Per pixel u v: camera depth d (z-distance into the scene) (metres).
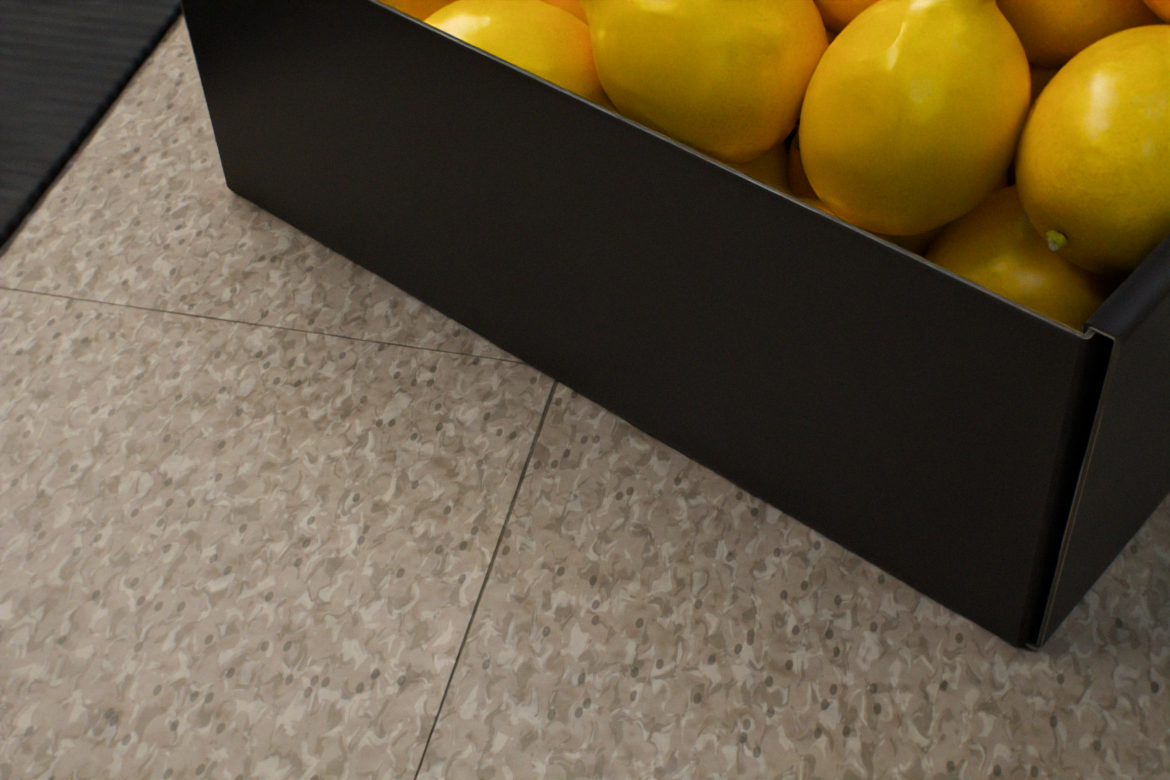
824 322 0.429
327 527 0.487
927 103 0.443
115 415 0.521
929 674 0.448
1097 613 0.463
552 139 0.461
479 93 0.471
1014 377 0.396
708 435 0.492
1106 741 0.433
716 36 0.469
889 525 0.459
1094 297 0.477
